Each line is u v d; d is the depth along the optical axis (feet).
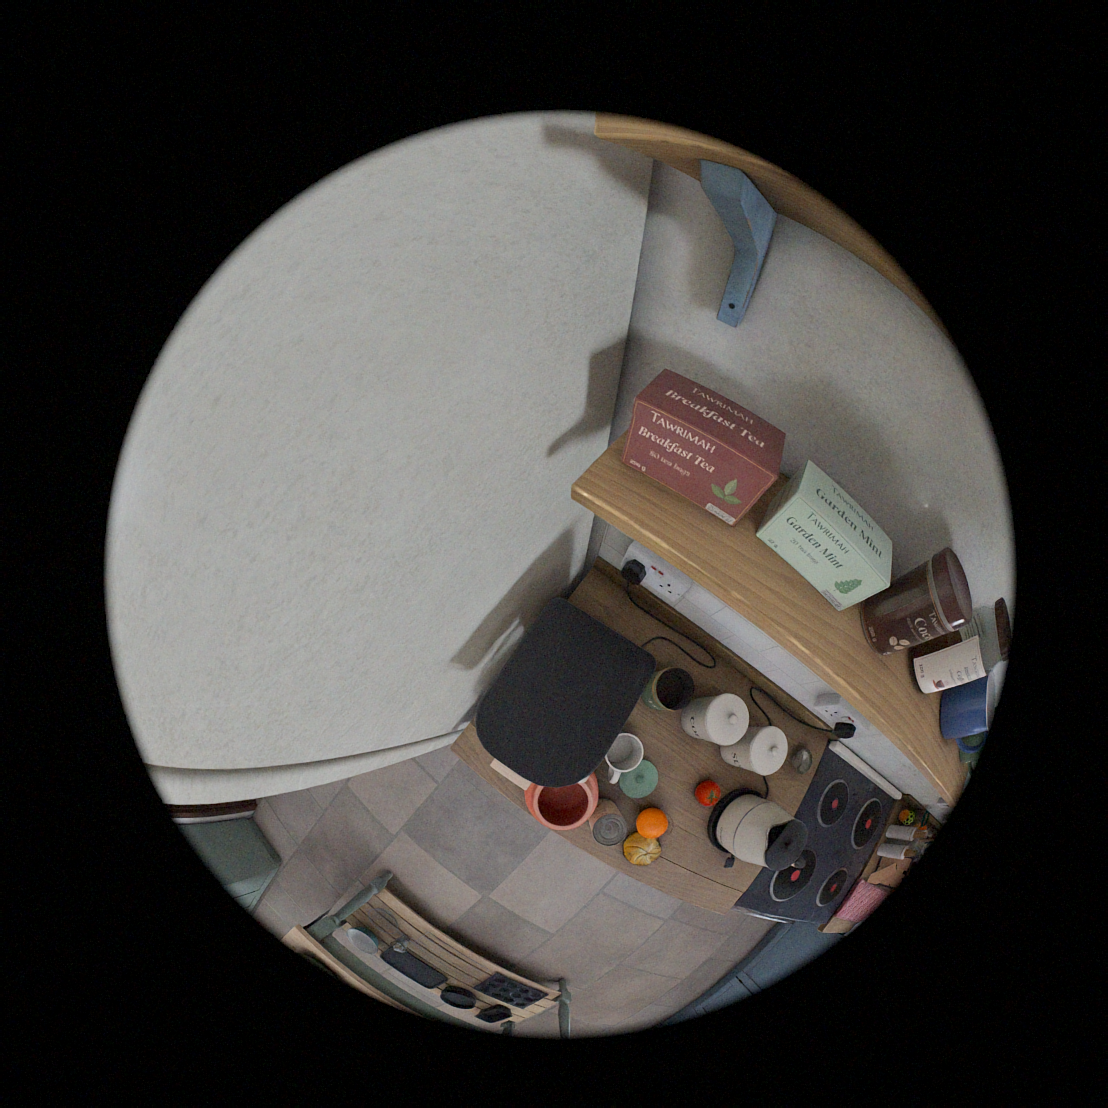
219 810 2.367
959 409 0.265
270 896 2.338
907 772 1.328
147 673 0.165
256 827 3.210
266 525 0.346
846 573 0.657
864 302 0.337
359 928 2.288
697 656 2.431
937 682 0.503
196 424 0.167
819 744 2.040
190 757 0.260
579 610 1.451
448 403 0.544
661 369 1.023
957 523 0.461
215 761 0.338
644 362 1.043
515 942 3.038
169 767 0.200
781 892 1.415
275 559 0.389
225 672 0.349
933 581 0.442
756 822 1.434
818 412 0.720
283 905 2.343
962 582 0.377
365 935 2.327
